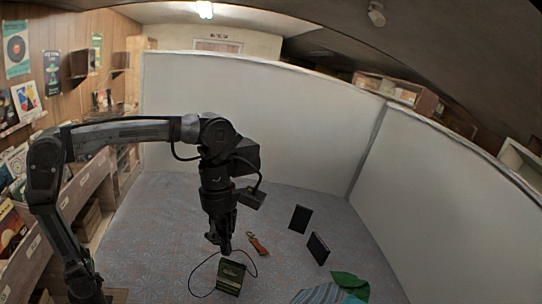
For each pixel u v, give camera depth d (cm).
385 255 94.9
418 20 48.1
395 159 81.9
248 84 78.2
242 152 40.2
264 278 74.2
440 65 91.5
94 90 192.0
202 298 66.1
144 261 71.3
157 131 30.9
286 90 79.9
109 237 75.8
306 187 120.9
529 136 77.0
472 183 47.1
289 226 92.1
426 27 50.5
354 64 322.4
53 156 24.6
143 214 85.9
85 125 24.4
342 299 74.3
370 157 99.2
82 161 152.3
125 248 73.6
